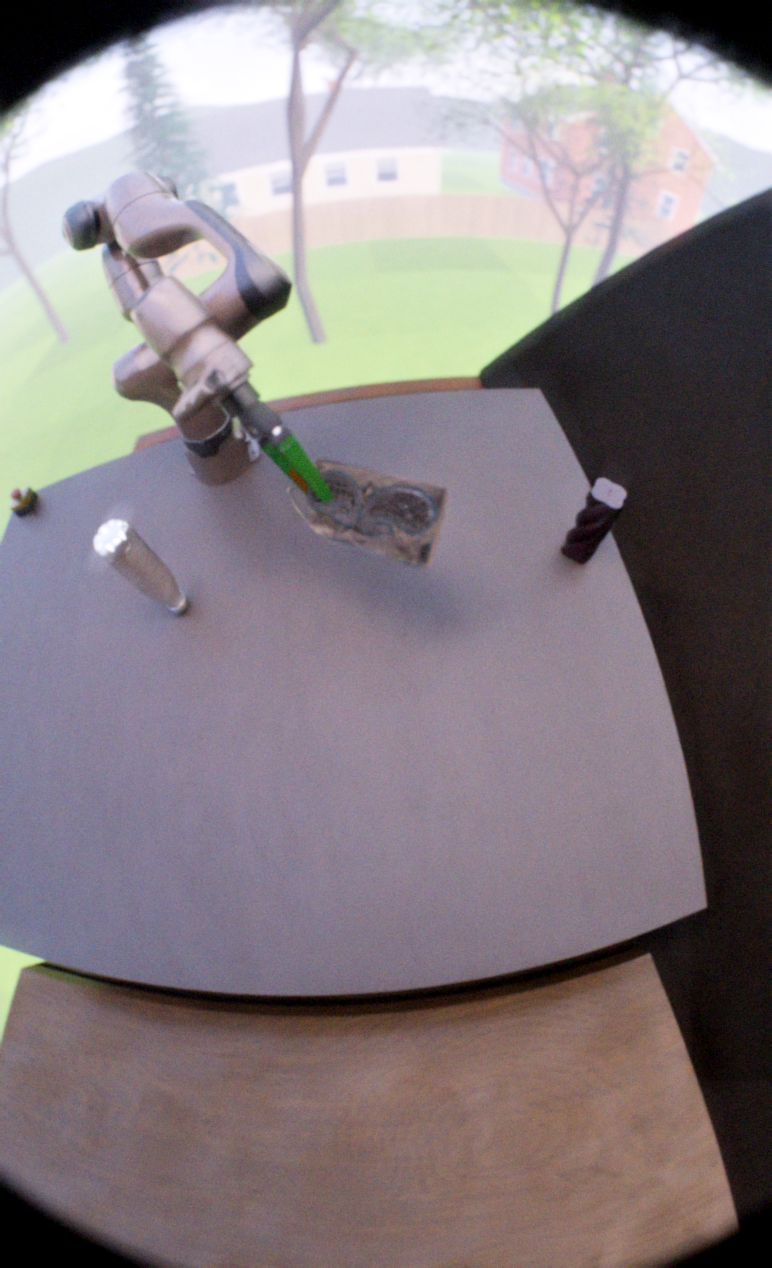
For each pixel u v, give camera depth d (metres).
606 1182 0.302
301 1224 0.272
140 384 0.592
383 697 0.726
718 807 1.040
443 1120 0.490
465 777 0.676
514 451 0.921
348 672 0.743
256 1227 0.249
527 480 0.888
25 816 0.642
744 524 1.076
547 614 0.773
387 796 0.669
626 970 0.707
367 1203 0.328
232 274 0.374
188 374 0.401
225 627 0.779
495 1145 0.428
